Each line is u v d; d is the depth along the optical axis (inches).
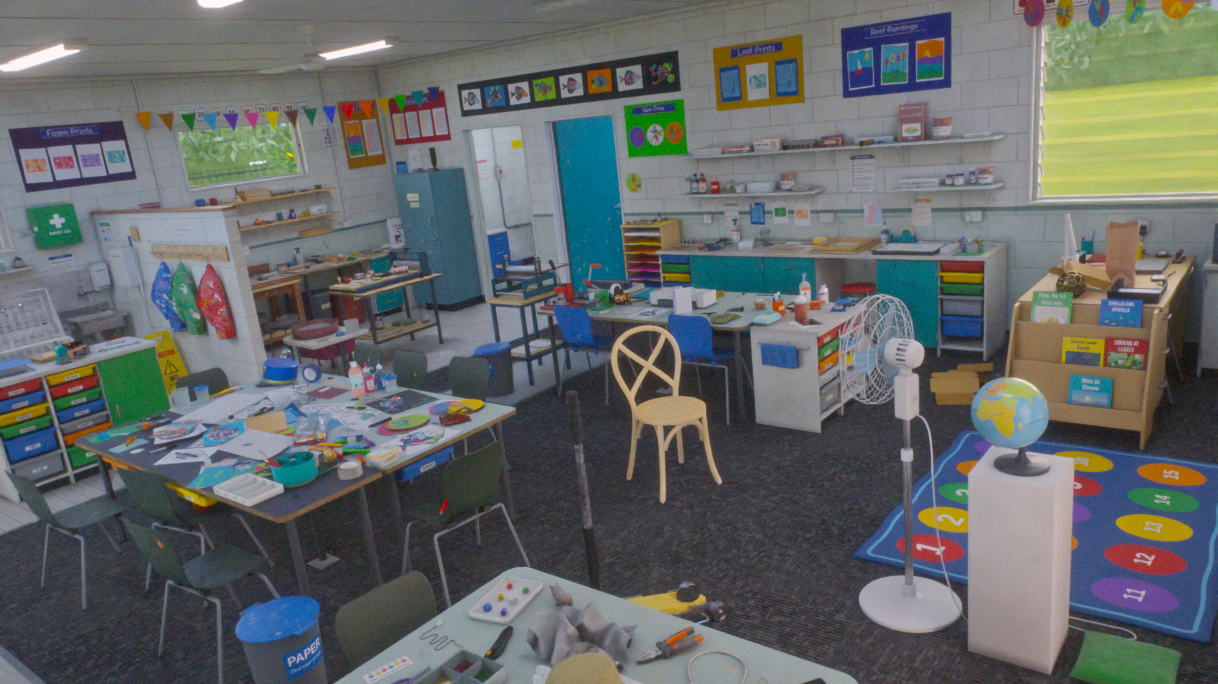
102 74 321.77
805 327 212.66
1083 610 134.52
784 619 141.12
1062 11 223.02
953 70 257.76
